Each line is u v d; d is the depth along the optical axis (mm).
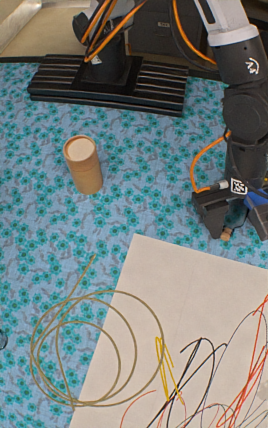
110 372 437
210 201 428
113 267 503
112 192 557
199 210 434
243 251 510
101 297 484
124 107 625
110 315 472
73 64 640
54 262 507
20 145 603
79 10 2288
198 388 424
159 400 419
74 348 452
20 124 625
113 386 425
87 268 499
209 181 563
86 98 627
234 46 286
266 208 387
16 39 2149
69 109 637
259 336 453
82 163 464
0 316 471
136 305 478
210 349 448
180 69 628
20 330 462
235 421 398
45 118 629
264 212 385
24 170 579
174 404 415
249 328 459
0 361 441
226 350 447
